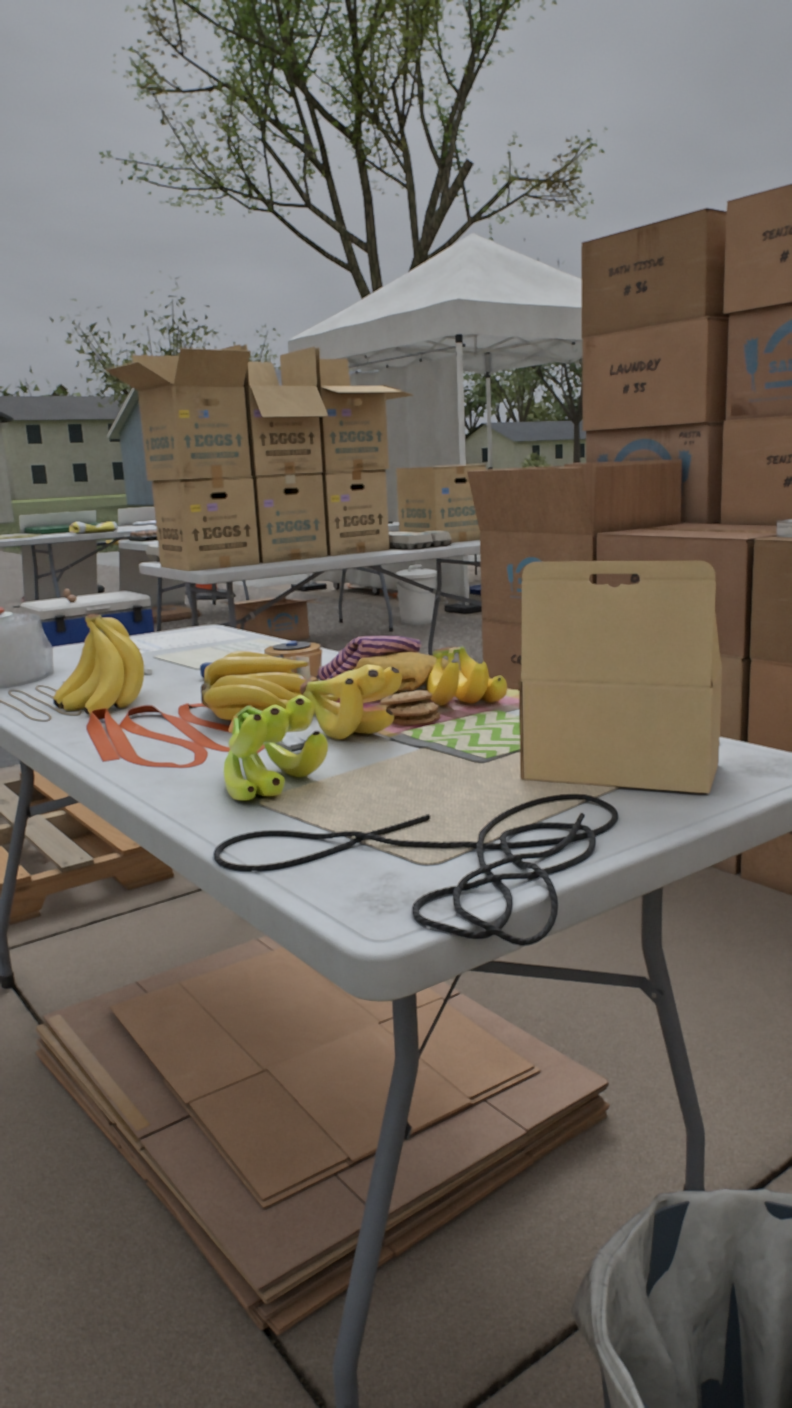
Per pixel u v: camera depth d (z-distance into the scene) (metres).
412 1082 1.114
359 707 1.428
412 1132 1.605
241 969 2.132
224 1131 1.617
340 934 0.868
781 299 2.767
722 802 1.148
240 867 1.012
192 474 4.089
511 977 2.238
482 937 0.867
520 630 3.236
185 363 3.938
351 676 1.449
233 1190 1.504
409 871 0.995
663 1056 1.919
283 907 0.929
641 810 1.134
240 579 4.140
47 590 8.114
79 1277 1.453
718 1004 2.089
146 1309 1.392
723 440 2.987
